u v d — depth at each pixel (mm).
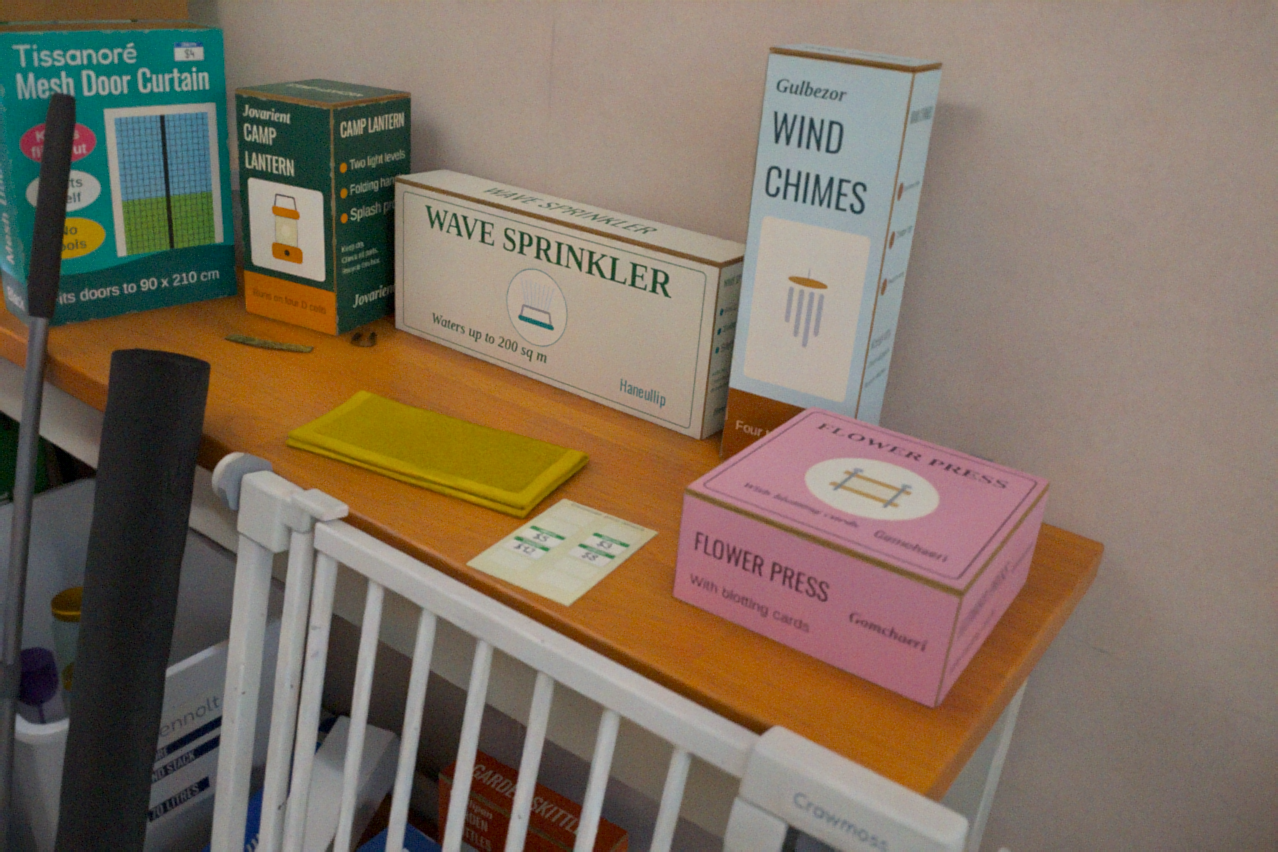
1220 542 881
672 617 777
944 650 686
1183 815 964
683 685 713
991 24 875
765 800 641
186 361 974
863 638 718
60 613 1570
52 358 1120
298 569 875
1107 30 825
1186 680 929
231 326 1234
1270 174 787
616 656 742
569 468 955
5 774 1190
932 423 1006
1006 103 886
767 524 736
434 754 1633
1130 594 939
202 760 1514
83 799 967
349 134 1165
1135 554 926
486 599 780
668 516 911
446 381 1137
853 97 851
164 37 1168
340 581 979
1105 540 939
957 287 955
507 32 1170
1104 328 890
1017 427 958
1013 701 966
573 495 932
